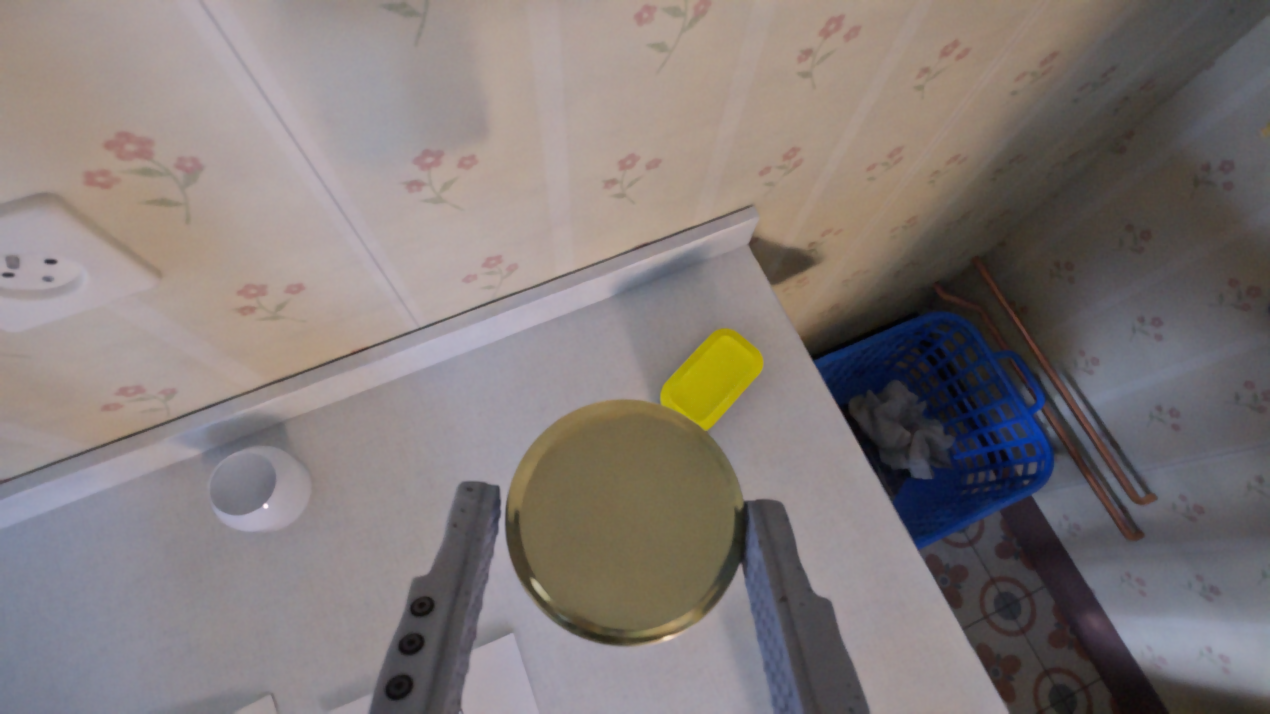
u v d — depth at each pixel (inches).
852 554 21.74
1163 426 39.92
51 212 11.35
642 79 15.01
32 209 11.22
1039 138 30.08
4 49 9.11
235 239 14.21
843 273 36.73
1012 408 47.22
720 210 22.86
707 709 20.08
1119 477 42.63
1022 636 54.59
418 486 21.69
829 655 5.42
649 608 6.53
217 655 19.86
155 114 10.85
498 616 20.59
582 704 19.95
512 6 11.80
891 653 20.86
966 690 20.64
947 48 19.47
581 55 13.56
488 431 22.38
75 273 13.08
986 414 49.77
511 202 17.20
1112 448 43.99
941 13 17.70
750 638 20.77
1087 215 39.21
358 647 20.12
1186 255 34.90
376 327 20.19
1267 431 34.59
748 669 20.49
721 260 24.87
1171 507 41.60
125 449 19.66
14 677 19.44
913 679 20.66
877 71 18.97
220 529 20.97
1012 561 56.43
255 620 20.21
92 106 10.30
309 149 12.81
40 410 16.92
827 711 4.98
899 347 52.58
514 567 6.57
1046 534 53.25
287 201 13.82
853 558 21.70
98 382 16.85
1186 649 44.86
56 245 11.98
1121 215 37.30
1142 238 36.70
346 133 12.83
